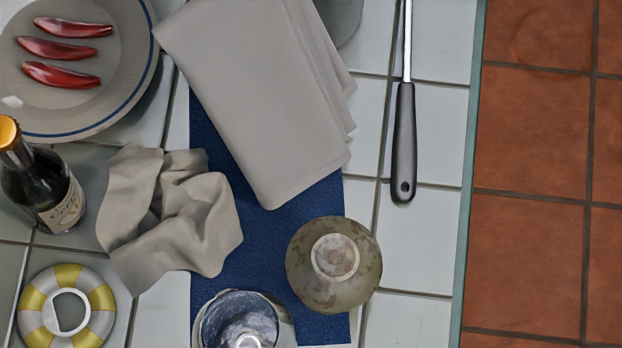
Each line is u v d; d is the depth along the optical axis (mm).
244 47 870
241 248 996
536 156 1812
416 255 996
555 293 1736
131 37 1054
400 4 1079
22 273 991
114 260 964
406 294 984
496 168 1805
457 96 1047
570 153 1813
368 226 1005
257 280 986
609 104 1842
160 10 1077
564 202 1785
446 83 1051
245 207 1009
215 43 855
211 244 969
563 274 1746
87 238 1001
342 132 1001
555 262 1753
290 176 972
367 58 1060
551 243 1763
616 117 1834
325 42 939
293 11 886
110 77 1048
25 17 1069
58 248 998
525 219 1776
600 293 1736
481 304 1730
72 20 1068
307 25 900
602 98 1845
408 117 1024
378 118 1039
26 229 1004
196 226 982
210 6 834
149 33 1050
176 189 959
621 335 1714
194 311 978
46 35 1062
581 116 1835
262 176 953
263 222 1004
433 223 1005
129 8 1061
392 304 981
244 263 992
